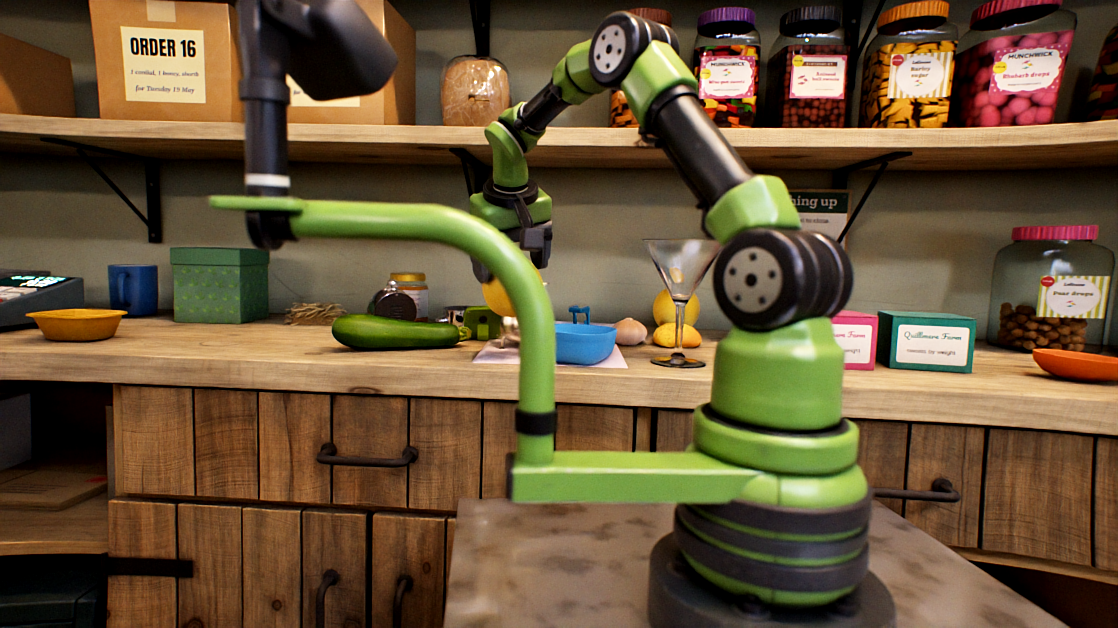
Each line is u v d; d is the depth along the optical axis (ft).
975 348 3.643
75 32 4.399
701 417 1.620
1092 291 3.455
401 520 2.812
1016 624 1.793
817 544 1.436
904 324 2.922
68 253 4.557
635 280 4.215
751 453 1.483
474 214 2.633
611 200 4.180
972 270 4.023
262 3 1.414
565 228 4.225
